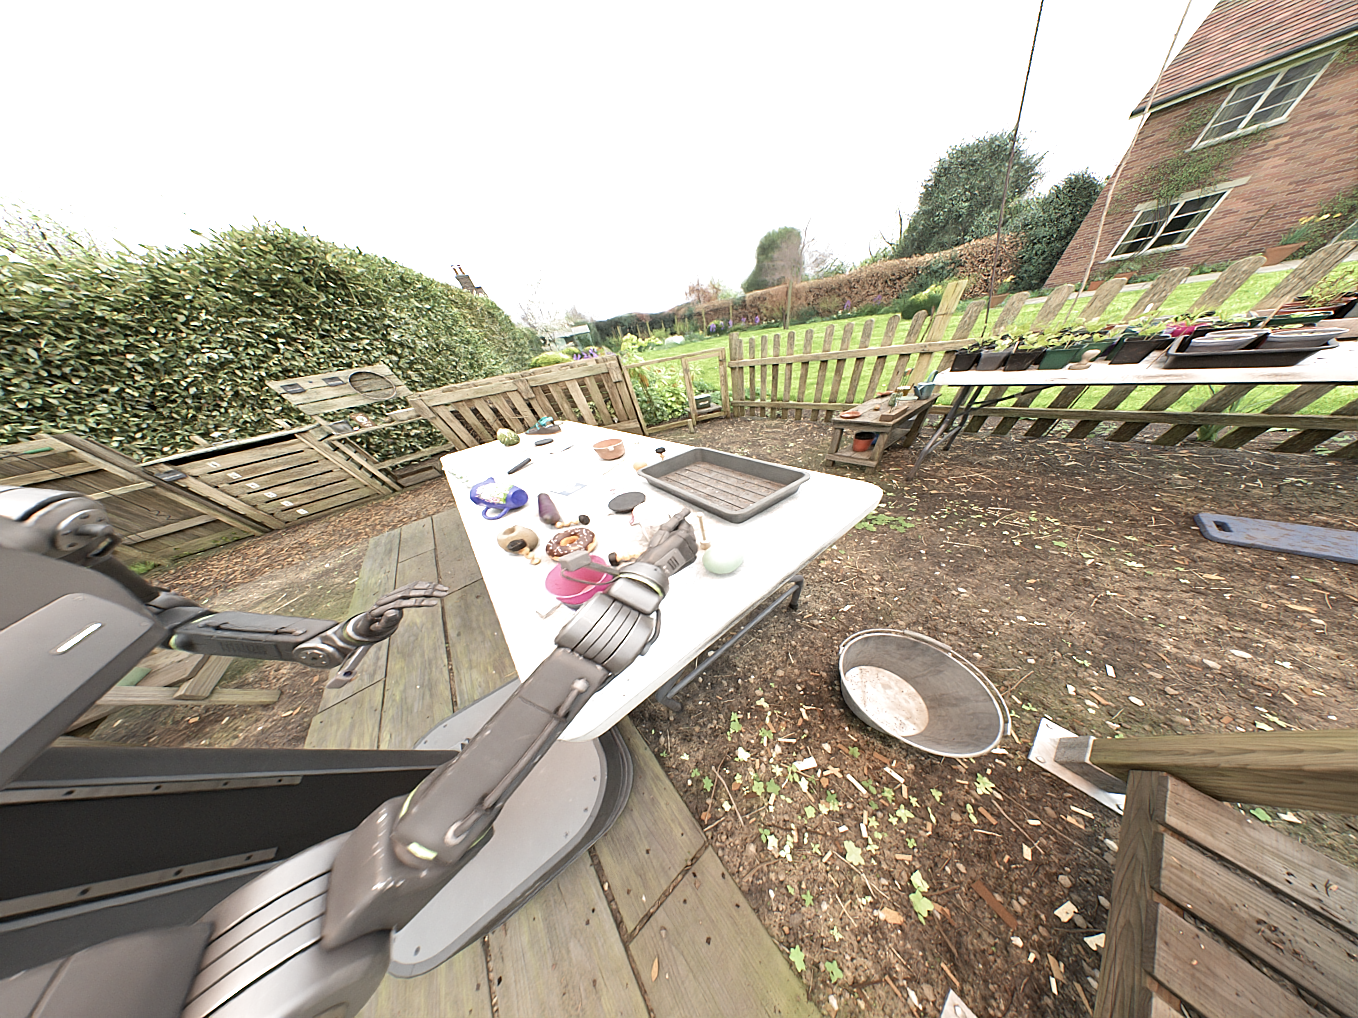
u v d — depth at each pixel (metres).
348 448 2.767
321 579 1.818
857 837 0.583
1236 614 0.806
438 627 1.285
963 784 0.620
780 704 0.807
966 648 0.848
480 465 1.213
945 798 0.607
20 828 0.236
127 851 0.265
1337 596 0.799
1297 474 1.203
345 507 2.938
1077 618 0.868
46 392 2.448
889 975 0.459
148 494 2.281
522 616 0.434
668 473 0.797
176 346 2.689
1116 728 0.654
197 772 0.328
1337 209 6.068
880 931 0.492
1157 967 0.331
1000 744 0.663
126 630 0.243
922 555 1.174
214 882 0.289
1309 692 0.648
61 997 0.119
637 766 0.740
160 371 2.731
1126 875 0.412
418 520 2.378
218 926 0.156
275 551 2.330
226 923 0.157
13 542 0.226
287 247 2.871
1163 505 1.183
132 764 0.298
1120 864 0.425
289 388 2.557
